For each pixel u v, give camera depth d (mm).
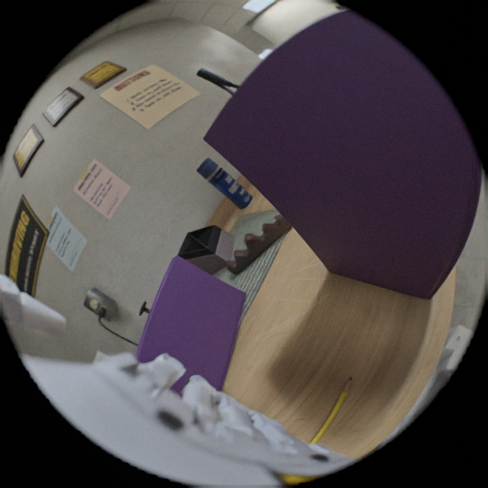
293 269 246
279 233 309
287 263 264
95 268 373
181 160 536
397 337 76
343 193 69
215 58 557
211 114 588
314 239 139
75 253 326
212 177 471
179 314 186
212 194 612
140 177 458
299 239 275
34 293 166
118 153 399
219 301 237
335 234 108
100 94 272
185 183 551
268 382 147
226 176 484
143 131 439
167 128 491
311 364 130
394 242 66
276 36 961
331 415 62
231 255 417
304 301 196
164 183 508
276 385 137
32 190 165
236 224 519
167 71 428
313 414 78
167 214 520
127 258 443
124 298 428
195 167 568
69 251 310
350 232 93
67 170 279
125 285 434
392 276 92
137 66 325
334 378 99
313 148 58
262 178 104
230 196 516
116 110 351
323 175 69
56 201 265
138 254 465
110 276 404
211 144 97
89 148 323
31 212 175
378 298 119
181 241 550
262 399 131
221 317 230
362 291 140
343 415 55
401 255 67
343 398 71
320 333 150
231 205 627
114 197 409
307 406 91
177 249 542
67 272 300
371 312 117
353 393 70
